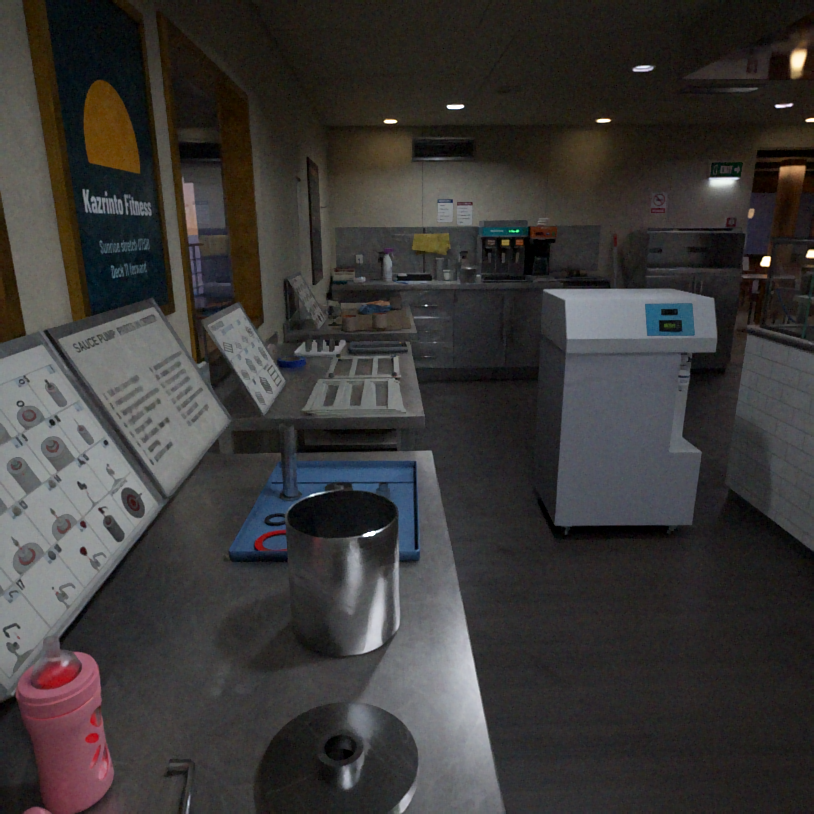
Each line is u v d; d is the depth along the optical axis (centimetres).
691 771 166.2
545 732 179.4
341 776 61.2
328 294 584.1
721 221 614.7
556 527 301.6
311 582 78.6
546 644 217.2
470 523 306.3
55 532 76.9
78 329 104.6
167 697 74.2
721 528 299.3
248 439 243.8
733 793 159.7
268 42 298.6
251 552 103.7
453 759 65.3
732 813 154.3
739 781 163.1
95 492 87.8
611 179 600.9
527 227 568.9
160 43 153.2
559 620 230.4
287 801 58.8
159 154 152.2
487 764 64.6
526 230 569.7
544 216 608.9
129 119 130.4
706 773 165.6
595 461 278.7
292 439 124.2
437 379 593.2
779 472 286.1
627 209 609.1
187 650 82.5
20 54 94.6
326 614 79.1
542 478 312.9
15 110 93.1
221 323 191.0
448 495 338.5
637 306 264.8
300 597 80.6
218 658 80.9
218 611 90.8
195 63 186.0
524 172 596.9
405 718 70.8
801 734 178.0
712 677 200.7
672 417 272.8
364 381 220.9
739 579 256.1
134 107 133.1
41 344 93.1
